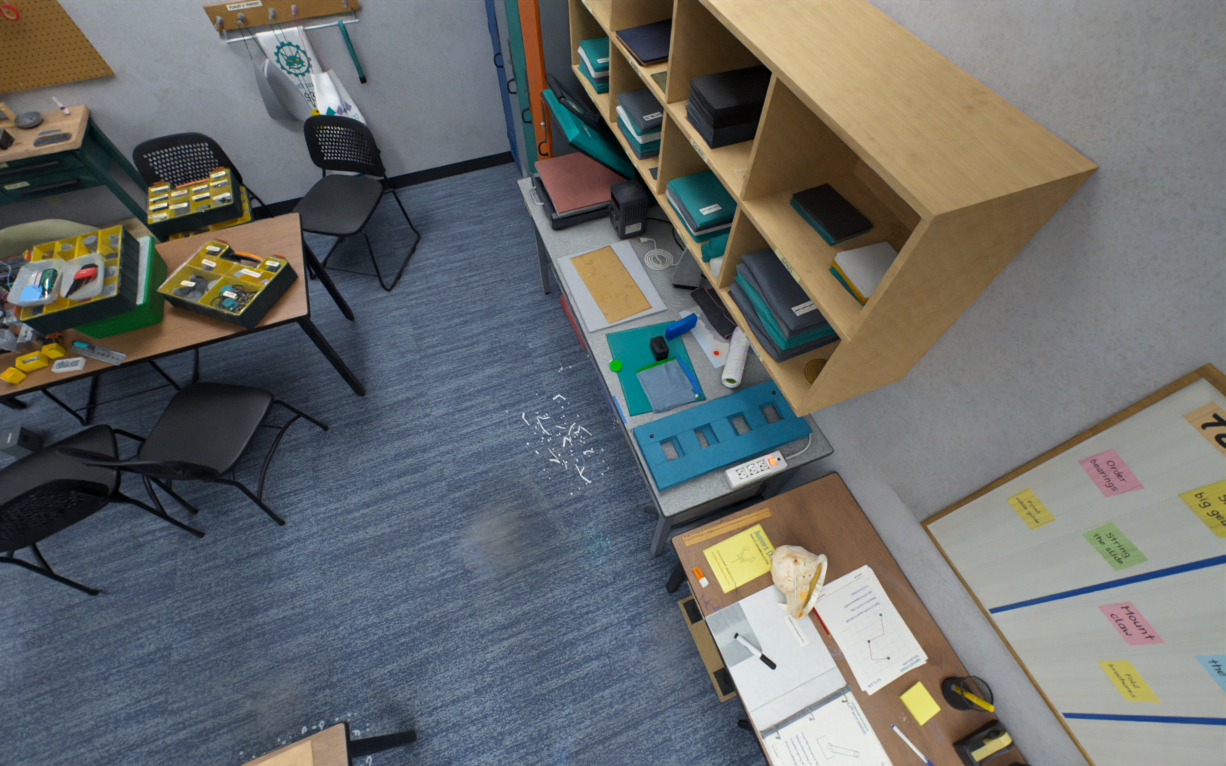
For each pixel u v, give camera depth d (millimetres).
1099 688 1096
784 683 1465
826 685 1463
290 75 2891
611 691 2083
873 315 972
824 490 1773
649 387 1903
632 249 2287
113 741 1986
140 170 2767
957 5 961
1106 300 878
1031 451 1093
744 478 1695
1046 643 1189
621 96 1835
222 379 2861
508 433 2694
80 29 2487
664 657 2149
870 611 1567
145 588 2281
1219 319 750
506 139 3738
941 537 1408
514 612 2237
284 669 2118
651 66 1586
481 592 2280
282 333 3033
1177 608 907
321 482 2546
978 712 1433
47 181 2656
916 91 942
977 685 1470
